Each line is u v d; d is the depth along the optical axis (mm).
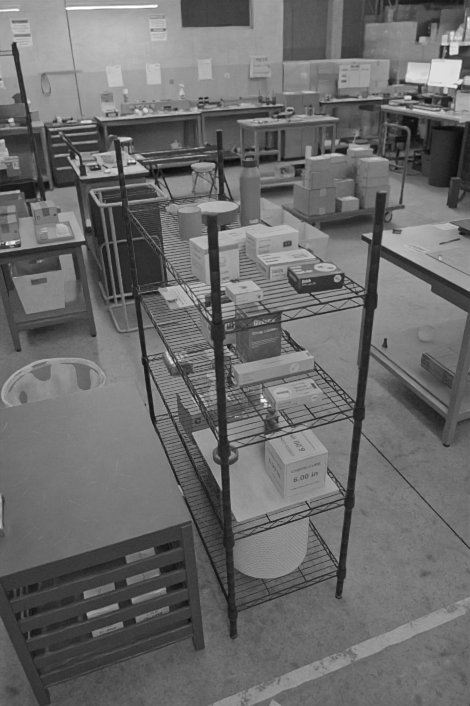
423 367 3021
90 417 1974
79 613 1559
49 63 7668
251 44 8529
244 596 1855
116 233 4163
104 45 7811
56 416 1984
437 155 7208
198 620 1769
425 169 7893
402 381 2974
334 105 8882
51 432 1903
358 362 3382
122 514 1563
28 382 2469
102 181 4311
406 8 20394
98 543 1473
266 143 9378
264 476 1847
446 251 2721
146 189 4334
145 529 1512
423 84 7723
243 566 1914
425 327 3432
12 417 1986
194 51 8282
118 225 4146
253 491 1787
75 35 7621
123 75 8088
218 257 1188
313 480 1760
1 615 1449
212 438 2031
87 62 7836
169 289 2349
